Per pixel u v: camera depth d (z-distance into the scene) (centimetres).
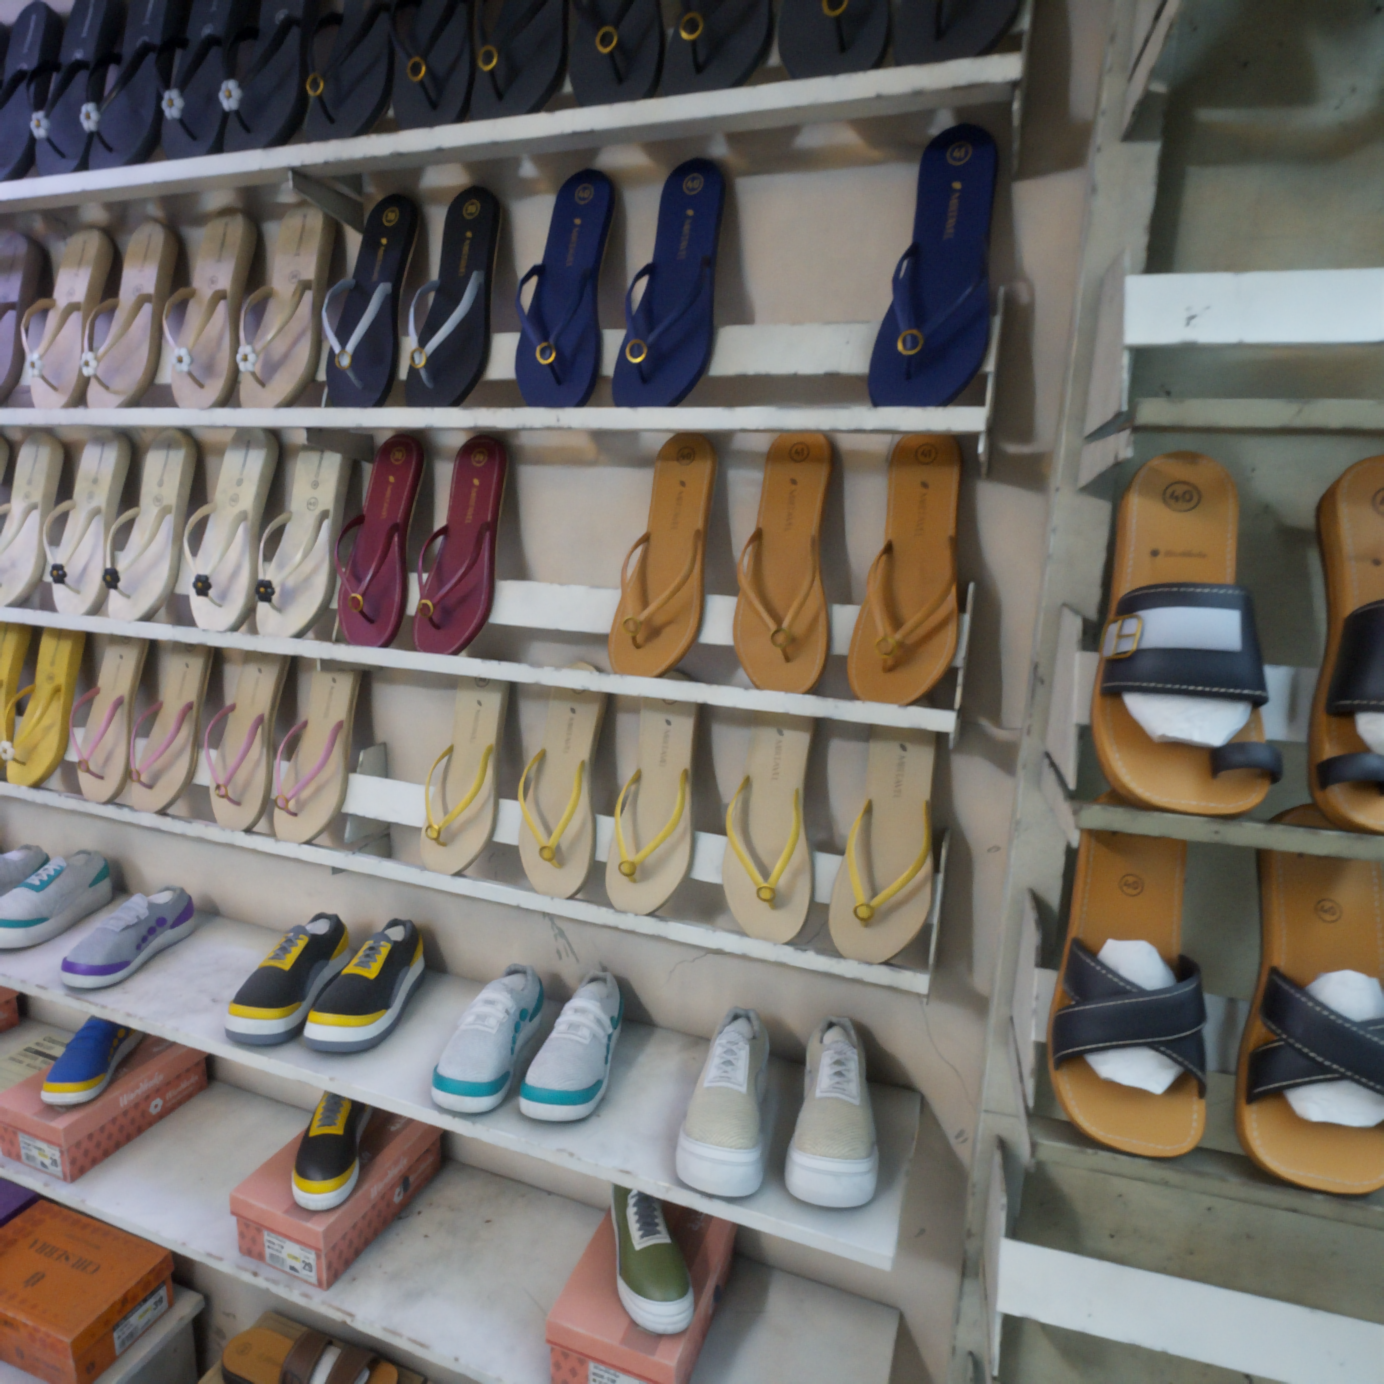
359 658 99.5
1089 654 64.6
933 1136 98.8
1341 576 60.2
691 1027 107.3
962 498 85.0
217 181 95.9
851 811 94.9
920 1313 103.7
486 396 100.7
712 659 97.2
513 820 102.5
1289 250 68.5
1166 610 57.2
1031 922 74.7
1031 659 78.4
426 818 104.9
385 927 114.4
